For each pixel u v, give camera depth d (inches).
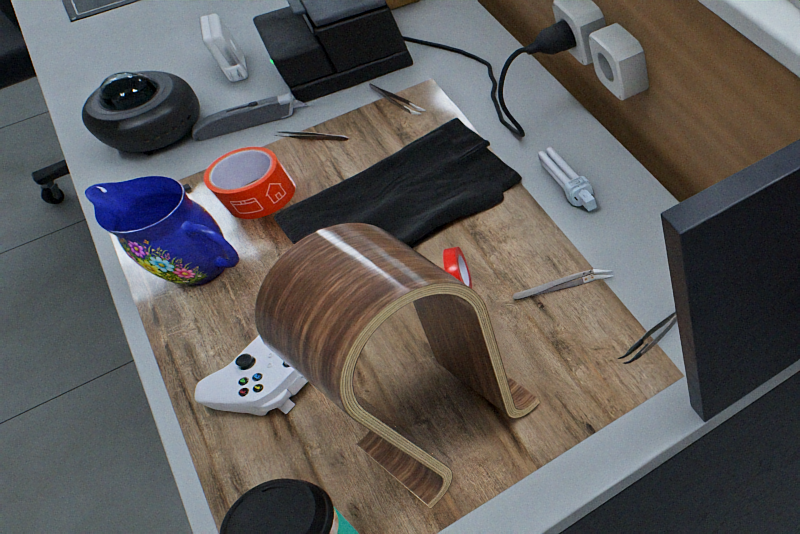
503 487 31.36
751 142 33.51
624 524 34.97
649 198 41.39
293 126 45.03
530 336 35.90
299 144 44.04
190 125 43.66
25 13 52.18
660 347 35.54
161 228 34.17
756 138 32.94
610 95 44.80
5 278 76.20
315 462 32.04
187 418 33.31
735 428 35.72
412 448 27.88
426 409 33.56
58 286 75.58
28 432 65.87
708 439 34.56
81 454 64.61
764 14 27.71
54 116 45.62
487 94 46.80
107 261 38.77
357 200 40.83
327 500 26.08
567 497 31.11
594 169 42.77
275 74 48.04
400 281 24.20
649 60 37.76
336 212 40.30
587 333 35.99
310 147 43.89
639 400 33.81
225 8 52.50
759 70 29.84
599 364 34.95
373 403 33.74
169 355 35.29
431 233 39.57
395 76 47.90
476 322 27.62
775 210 25.32
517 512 30.73
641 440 32.65
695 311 26.38
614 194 41.58
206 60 48.94
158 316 36.64
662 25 34.62
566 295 37.36
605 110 46.88
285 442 32.60
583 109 45.92
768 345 31.95
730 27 29.93
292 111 45.38
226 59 46.23
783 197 25.10
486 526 30.39
